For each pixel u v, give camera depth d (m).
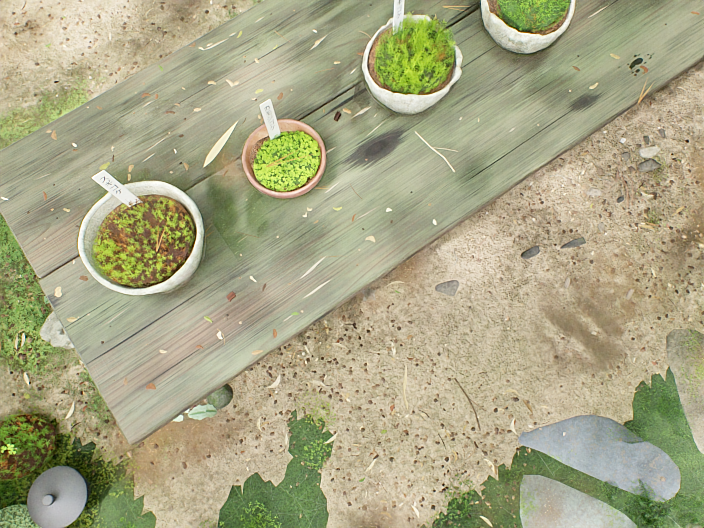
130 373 0.743
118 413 0.730
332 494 1.168
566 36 0.867
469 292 1.277
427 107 0.788
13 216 0.803
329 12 0.885
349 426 1.203
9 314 1.282
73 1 1.493
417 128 0.830
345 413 1.210
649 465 1.174
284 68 0.861
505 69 0.854
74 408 1.222
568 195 1.342
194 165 0.820
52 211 0.804
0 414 1.221
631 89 0.842
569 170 1.352
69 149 0.829
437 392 1.219
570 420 1.199
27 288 1.296
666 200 1.331
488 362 1.235
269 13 0.886
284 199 0.753
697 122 1.378
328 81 0.854
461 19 0.889
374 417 1.208
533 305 1.266
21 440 1.180
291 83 0.854
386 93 0.757
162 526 1.157
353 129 0.831
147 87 0.855
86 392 1.231
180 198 0.710
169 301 0.767
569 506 1.155
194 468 1.186
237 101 0.847
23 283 1.297
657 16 0.874
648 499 1.158
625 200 1.332
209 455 1.188
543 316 1.260
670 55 0.856
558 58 0.857
